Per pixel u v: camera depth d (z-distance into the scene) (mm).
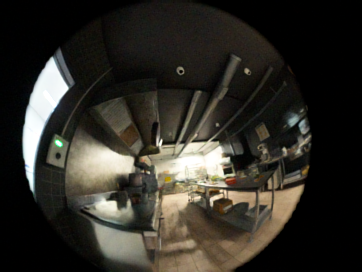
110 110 900
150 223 358
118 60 810
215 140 4421
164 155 6379
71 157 423
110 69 852
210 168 5483
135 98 1098
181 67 1118
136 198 852
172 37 586
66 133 375
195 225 1139
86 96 576
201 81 1396
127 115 1254
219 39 463
